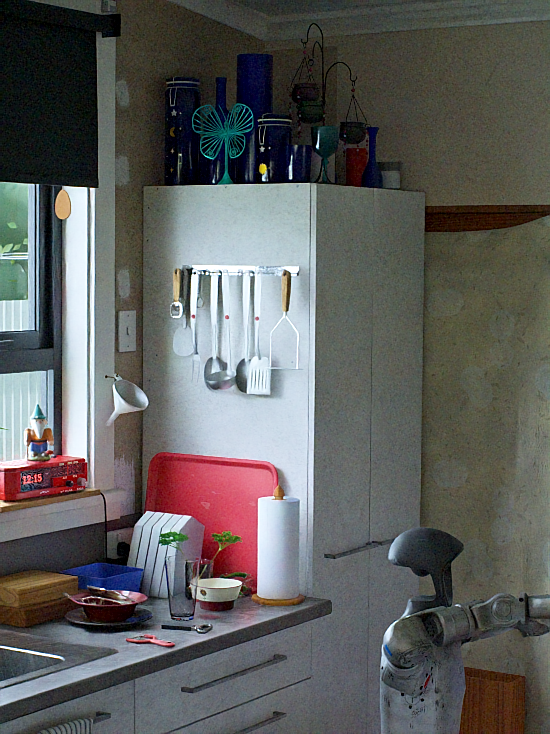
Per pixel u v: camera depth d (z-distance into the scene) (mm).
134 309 4607
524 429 4663
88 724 3481
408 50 4821
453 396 4807
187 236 4535
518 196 4655
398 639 2793
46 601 4062
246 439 4461
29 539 4263
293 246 4349
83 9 4341
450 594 3124
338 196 4397
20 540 4234
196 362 4539
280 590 4261
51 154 4241
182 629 3959
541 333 4631
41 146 4208
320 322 4348
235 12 4894
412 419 4796
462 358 4783
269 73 5087
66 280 4468
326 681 4454
